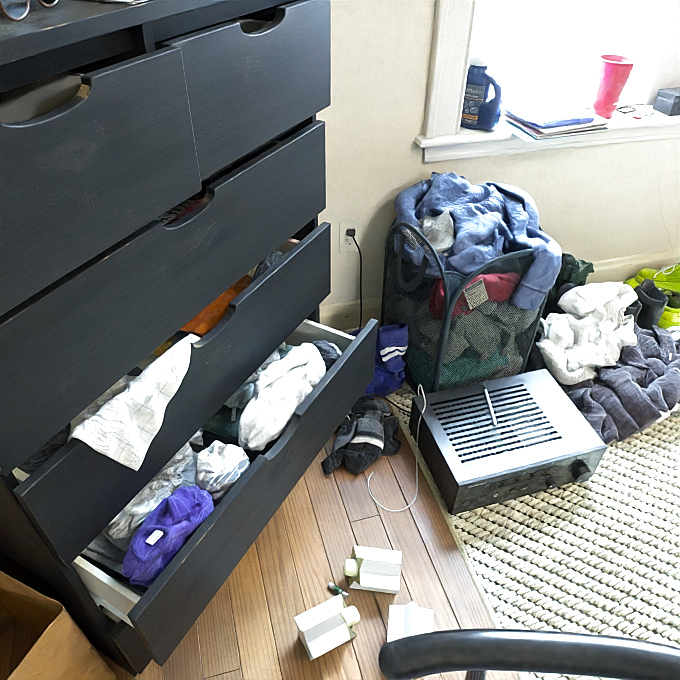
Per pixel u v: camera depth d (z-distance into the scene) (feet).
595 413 5.585
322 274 4.212
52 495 2.478
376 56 4.878
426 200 5.297
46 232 1.949
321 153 3.683
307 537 4.756
